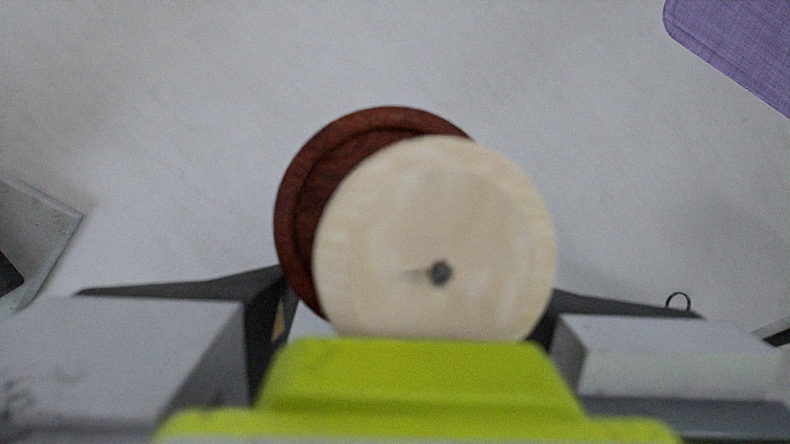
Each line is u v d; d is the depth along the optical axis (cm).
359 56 31.9
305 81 31.5
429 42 32.7
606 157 36.3
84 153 29.6
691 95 37.0
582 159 36.0
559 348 7.3
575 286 37.3
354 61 31.9
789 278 41.1
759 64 37.4
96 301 6.8
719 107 37.6
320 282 5.2
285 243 10.2
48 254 28.7
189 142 30.6
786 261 40.8
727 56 36.8
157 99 29.9
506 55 33.8
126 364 5.2
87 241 30.3
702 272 39.3
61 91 28.9
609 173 36.5
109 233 30.4
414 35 32.4
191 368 5.3
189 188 31.0
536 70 34.4
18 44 28.2
